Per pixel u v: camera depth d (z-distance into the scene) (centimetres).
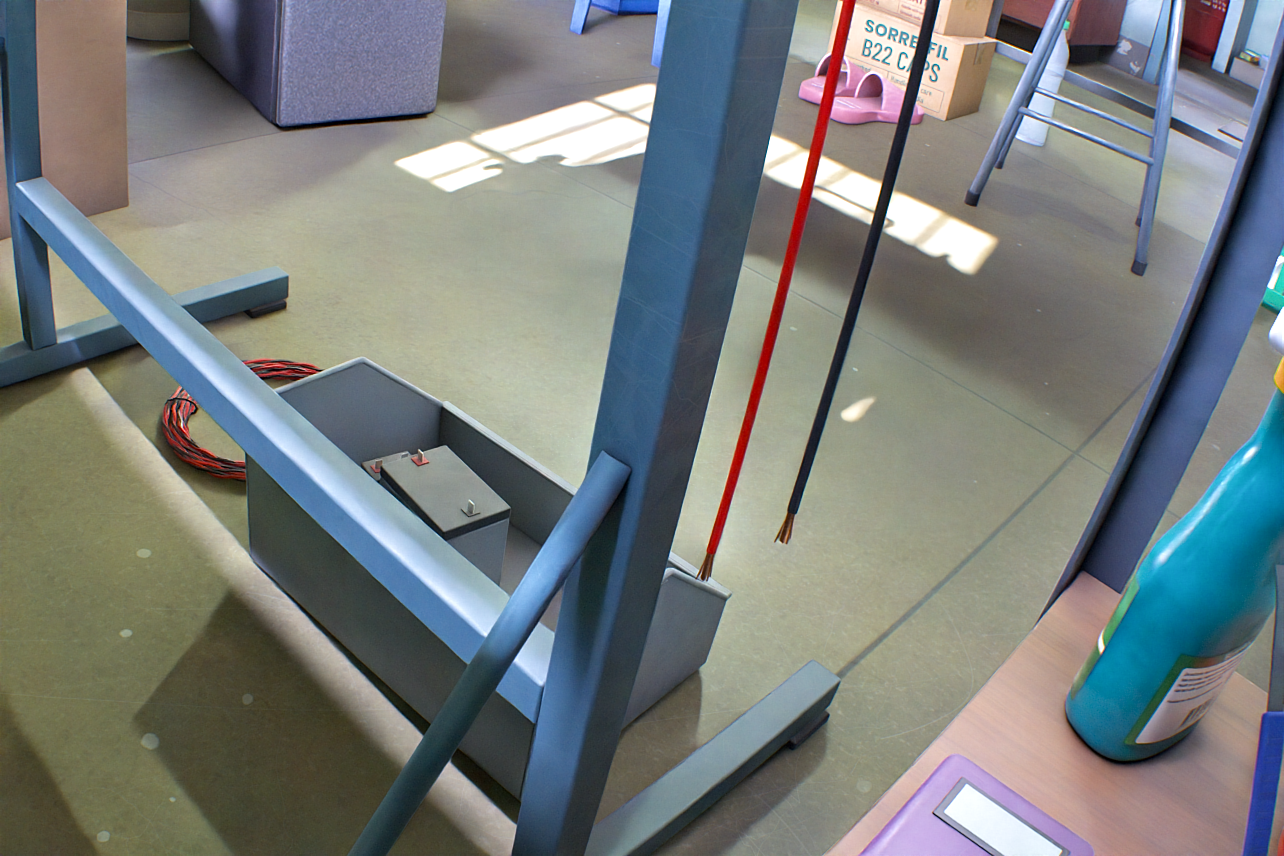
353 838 53.7
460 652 44.1
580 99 168.9
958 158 177.5
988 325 118.7
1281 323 28.5
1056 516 87.4
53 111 102.3
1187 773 37.1
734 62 25.5
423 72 145.9
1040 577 79.9
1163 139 136.2
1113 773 37.0
